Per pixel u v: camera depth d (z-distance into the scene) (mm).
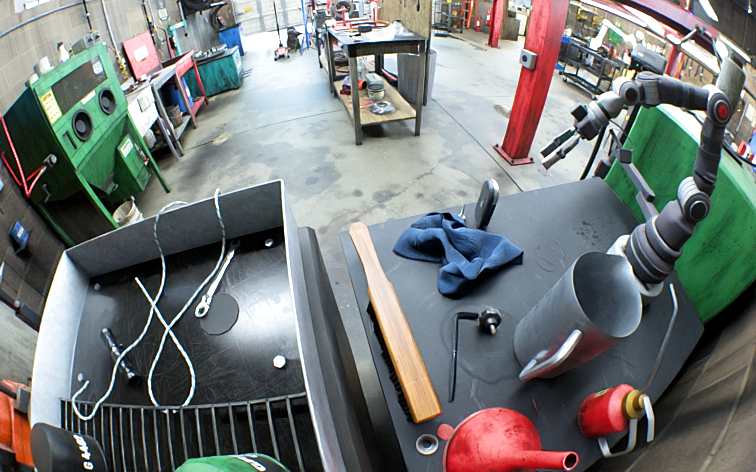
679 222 290
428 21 1597
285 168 2192
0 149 488
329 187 2008
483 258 515
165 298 383
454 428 334
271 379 311
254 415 264
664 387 284
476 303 462
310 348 293
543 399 341
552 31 1275
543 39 1334
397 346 359
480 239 514
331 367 358
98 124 1105
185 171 2314
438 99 2971
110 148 1347
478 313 450
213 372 312
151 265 427
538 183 1988
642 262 377
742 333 176
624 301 272
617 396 250
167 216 383
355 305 1420
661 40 2293
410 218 594
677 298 398
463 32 6417
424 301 471
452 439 316
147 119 1832
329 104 2951
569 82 3969
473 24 7001
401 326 377
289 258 314
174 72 2280
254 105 3146
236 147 2488
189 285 400
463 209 561
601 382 335
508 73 3851
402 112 2328
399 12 1965
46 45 676
